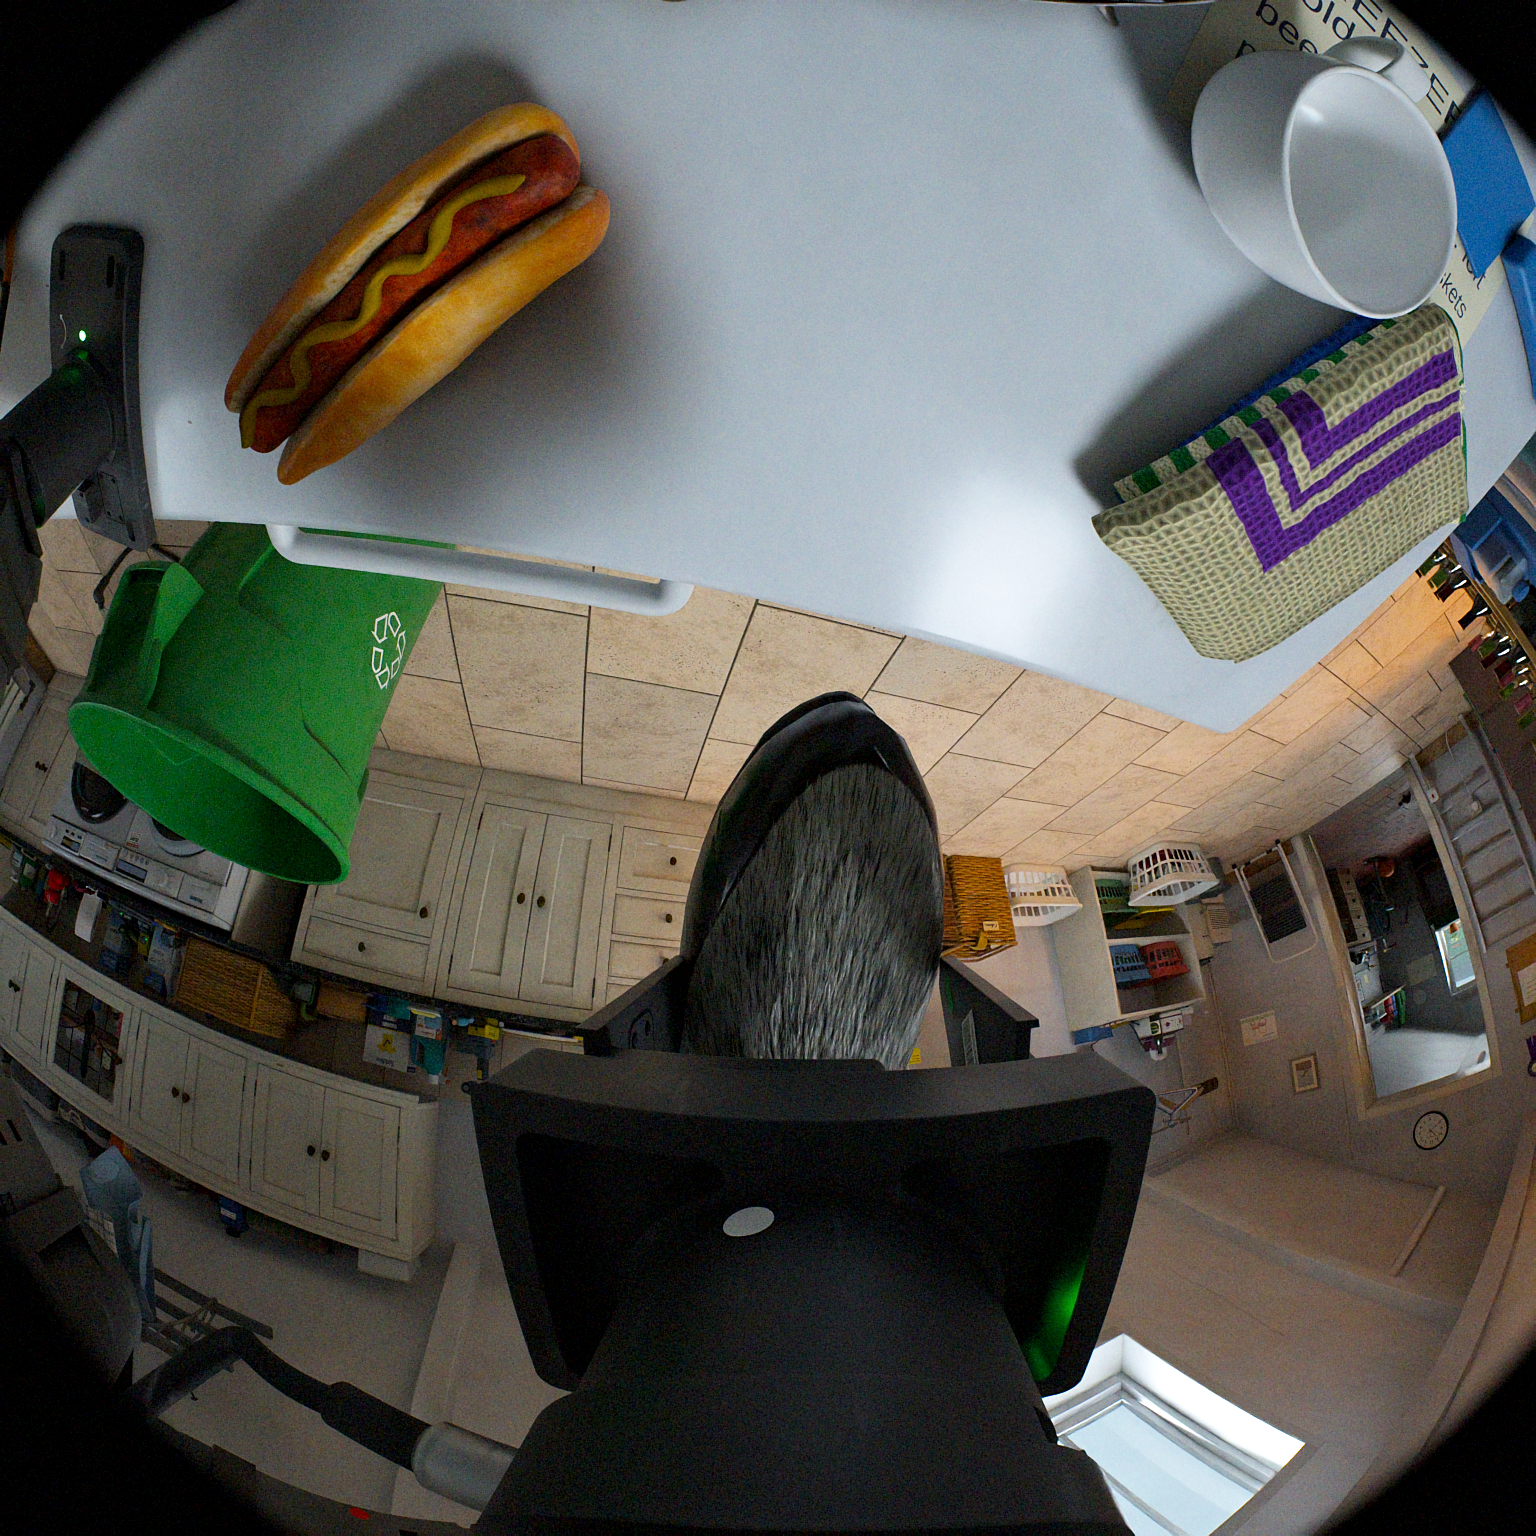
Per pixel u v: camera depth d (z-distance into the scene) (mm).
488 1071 1676
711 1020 142
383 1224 1116
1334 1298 843
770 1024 139
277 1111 1161
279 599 623
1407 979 4046
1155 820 2526
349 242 76
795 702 1692
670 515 216
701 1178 68
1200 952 2985
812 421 184
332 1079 1328
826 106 90
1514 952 1235
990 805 2294
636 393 170
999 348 157
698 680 1595
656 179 108
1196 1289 1293
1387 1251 919
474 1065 1816
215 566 555
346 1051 1612
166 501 150
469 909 1662
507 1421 665
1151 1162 2423
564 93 77
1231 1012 3130
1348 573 179
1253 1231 1478
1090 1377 1030
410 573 249
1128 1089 63
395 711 1643
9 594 56
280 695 595
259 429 109
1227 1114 2740
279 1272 795
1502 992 1243
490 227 87
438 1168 1526
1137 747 1951
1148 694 319
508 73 66
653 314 147
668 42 68
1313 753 2051
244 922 1300
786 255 133
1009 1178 73
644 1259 56
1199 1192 2080
